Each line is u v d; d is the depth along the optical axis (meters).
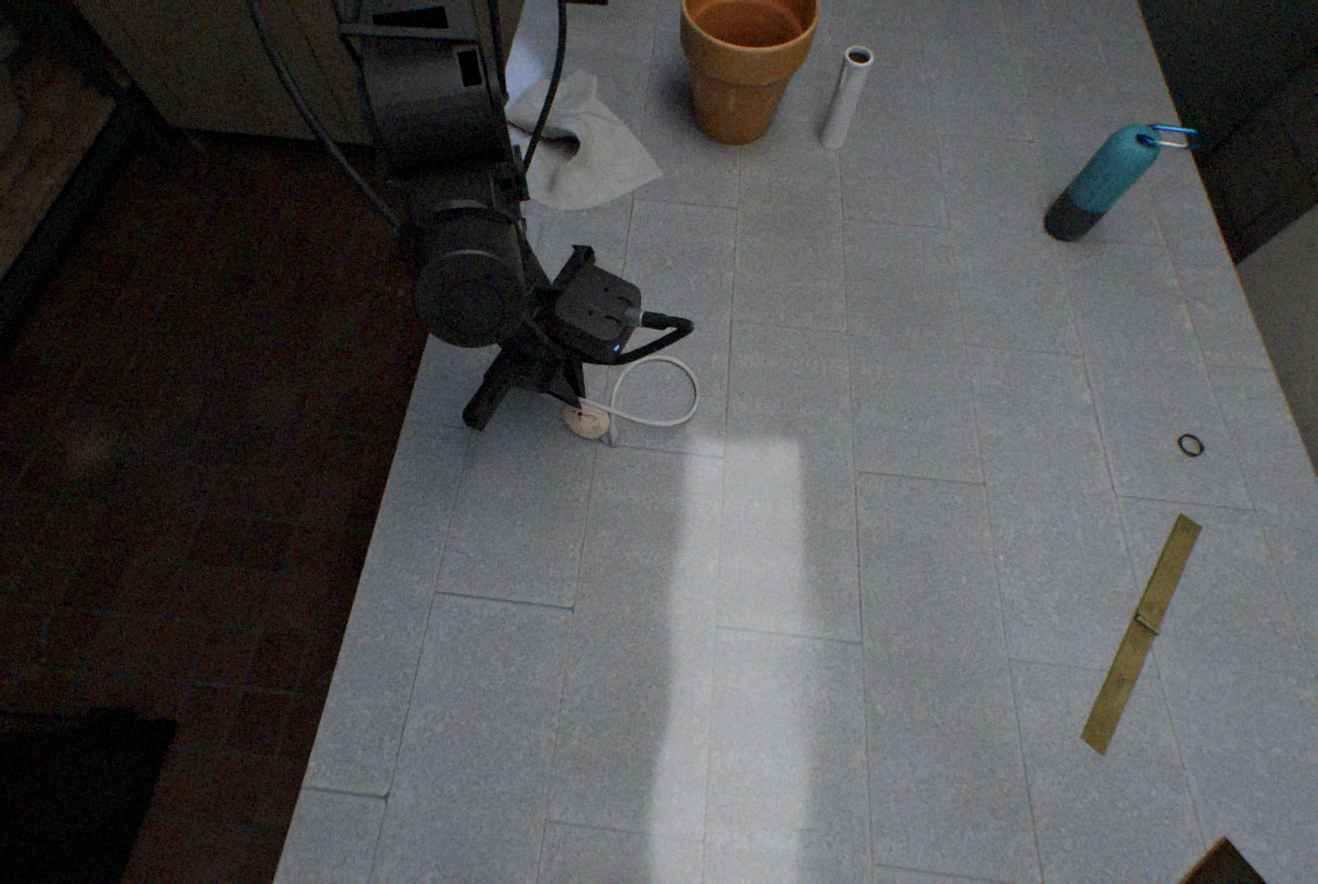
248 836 1.081
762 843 0.428
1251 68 1.332
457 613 0.491
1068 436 0.561
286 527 1.310
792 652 0.482
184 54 1.465
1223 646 0.487
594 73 0.760
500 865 0.421
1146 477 0.545
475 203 0.332
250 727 1.151
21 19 1.656
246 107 1.575
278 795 1.105
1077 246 0.654
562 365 0.457
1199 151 1.504
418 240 0.346
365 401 1.438
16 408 1.419
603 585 0.502
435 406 0.567
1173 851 0.430
